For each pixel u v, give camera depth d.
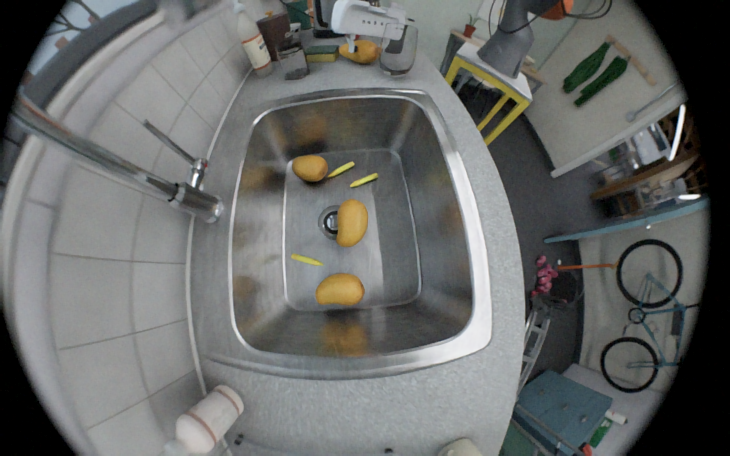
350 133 0.370
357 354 0.170
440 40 1.025
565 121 0.846
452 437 0.112
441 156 0.240
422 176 0.317
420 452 0.107
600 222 1.040
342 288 0.289
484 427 0.109
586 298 0.712
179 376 0.110
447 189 0.237
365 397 0.148
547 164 1.280
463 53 0.384
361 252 0.366
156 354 0.093
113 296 0.065
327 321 0.280
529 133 1.427
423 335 0.192
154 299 0.120
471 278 0.186
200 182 0.173
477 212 0.204
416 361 0.158
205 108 0.215
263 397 0.145
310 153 0.429
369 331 0.230
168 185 0.123
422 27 0.922
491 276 0.184
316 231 0.380
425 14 0.781
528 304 0.709
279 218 0.372
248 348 0.164
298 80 0.299
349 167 0.410
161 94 0.114
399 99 0.275
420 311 0.275
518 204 1.153
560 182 1.224
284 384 0.153
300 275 0.355
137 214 0.111
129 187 0.098
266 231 0.309
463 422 0.120
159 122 0.127
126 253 0.092
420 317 0.252
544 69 0.805
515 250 0.191
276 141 0.345
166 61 0.098
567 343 0.704
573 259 0.960
